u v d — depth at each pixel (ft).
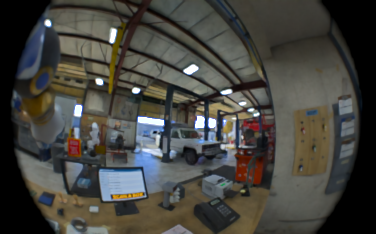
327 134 0.888
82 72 12.622
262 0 1.003
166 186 1.534
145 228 0.835
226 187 1.873
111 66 5.668
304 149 1.481
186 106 35.785
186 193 2.143
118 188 1.157
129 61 14.651
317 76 1.215
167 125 15.721
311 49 1.179
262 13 1.407
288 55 2.017
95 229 0.383
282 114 2.266
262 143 6.570
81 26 5.098
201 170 11.728
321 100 1.165
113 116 20.751
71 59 9.224
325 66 0.848
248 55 12.585
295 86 1.931
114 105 21.133
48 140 0.193
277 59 2.384
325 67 0.858
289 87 2.104
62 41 4.870
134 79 20.034
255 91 24.588
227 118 54.385
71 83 12.857
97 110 18.154
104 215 0.774
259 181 5.727
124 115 22.636
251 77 18.374
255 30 1.794
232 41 10.533
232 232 0.744
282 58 2.224
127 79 19.557
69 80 12.881
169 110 16.169
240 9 1.332
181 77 20.656
